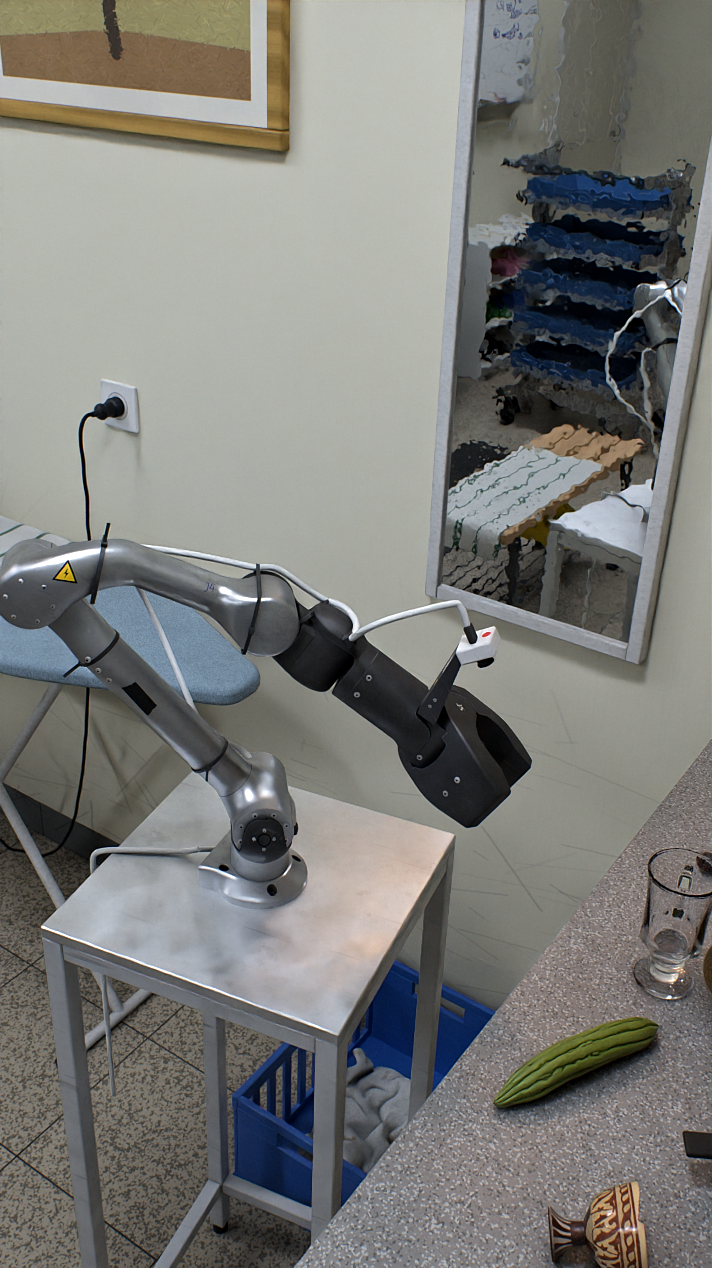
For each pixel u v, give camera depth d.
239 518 2.086
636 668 1.739
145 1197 2.026
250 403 1.971
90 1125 1.431
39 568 1.101
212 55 1.741
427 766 1.206
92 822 2.720
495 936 2.116
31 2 1.897
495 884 2.067
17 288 2.187
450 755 1.186
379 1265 0.979
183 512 2.161
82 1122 1.410
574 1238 0.973
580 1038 1.148
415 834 1.432
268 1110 2.071
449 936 2.184
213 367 1.987
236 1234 1.972
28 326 2.209
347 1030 1.183
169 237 1.935
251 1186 1.903
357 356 1.812
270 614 1.155
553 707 1.852
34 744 2.735
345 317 1.798
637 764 1.802
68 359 2.181
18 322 2.221
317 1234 1.311
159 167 1.892
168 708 1.209
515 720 1.905
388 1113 2.120
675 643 1.687
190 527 2.165
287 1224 1.991
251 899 1.305
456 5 1.519
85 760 2.641
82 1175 1.455
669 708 1.733
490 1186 1.046
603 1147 1.085
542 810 1.943
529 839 1.983
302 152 1.732
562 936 1.325
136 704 1.199
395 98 1.616
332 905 1.317
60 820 2.794
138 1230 1.973
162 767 2.489
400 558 1.913
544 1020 1.217
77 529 2.352
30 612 1.115
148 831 1.420
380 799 2.151
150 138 1.881
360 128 1.663
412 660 1.981
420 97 1.595
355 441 1.876
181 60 1.776
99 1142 2.118
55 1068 2.258
